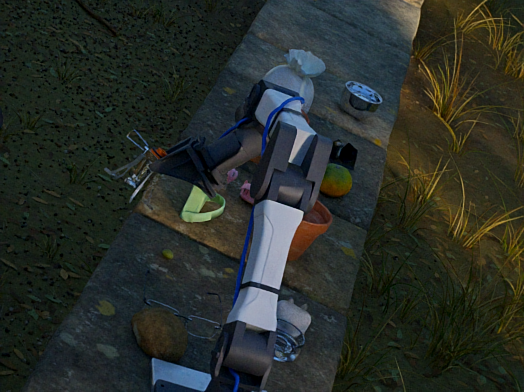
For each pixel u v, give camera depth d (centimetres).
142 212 252.6
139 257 237.1
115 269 230.4
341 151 312.1
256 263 203.3
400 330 408.2
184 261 242.6
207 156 230.3
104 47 490.6
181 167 231.3
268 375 223.4
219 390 200.3
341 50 374.0
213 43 539.3
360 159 315.5
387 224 467.6
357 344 371.6
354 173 307.3
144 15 533.3
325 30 382.5
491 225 473.8
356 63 370.4
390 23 414.6
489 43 708.7
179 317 226.6
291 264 258.7
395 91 365.0
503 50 671.7
